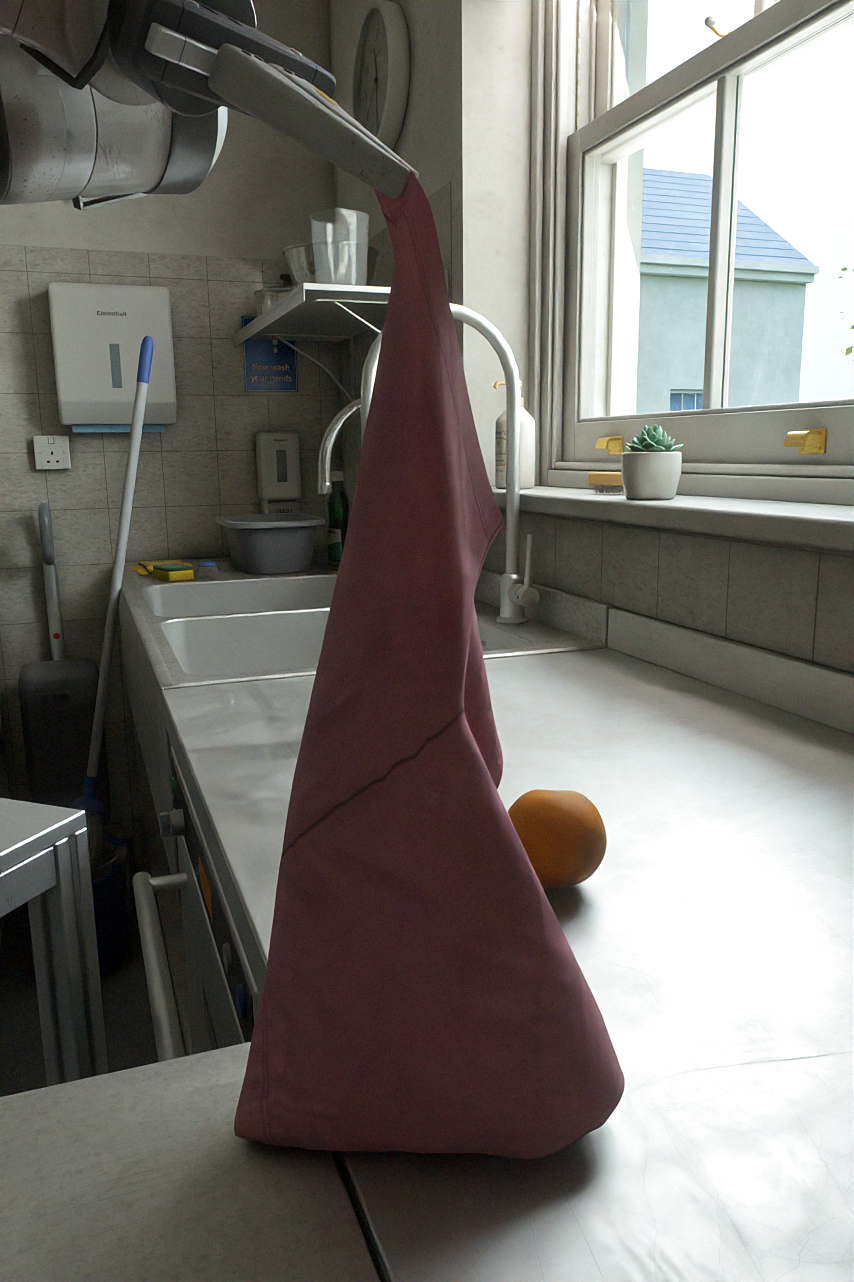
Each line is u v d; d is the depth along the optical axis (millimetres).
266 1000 431
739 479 1333
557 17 1712
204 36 390
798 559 1045
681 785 836
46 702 2432
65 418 2400
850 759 900
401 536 392
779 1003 507
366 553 396
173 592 2160
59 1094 442
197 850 953
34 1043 1961
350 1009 393
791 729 997
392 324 390
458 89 1794
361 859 397
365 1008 391
